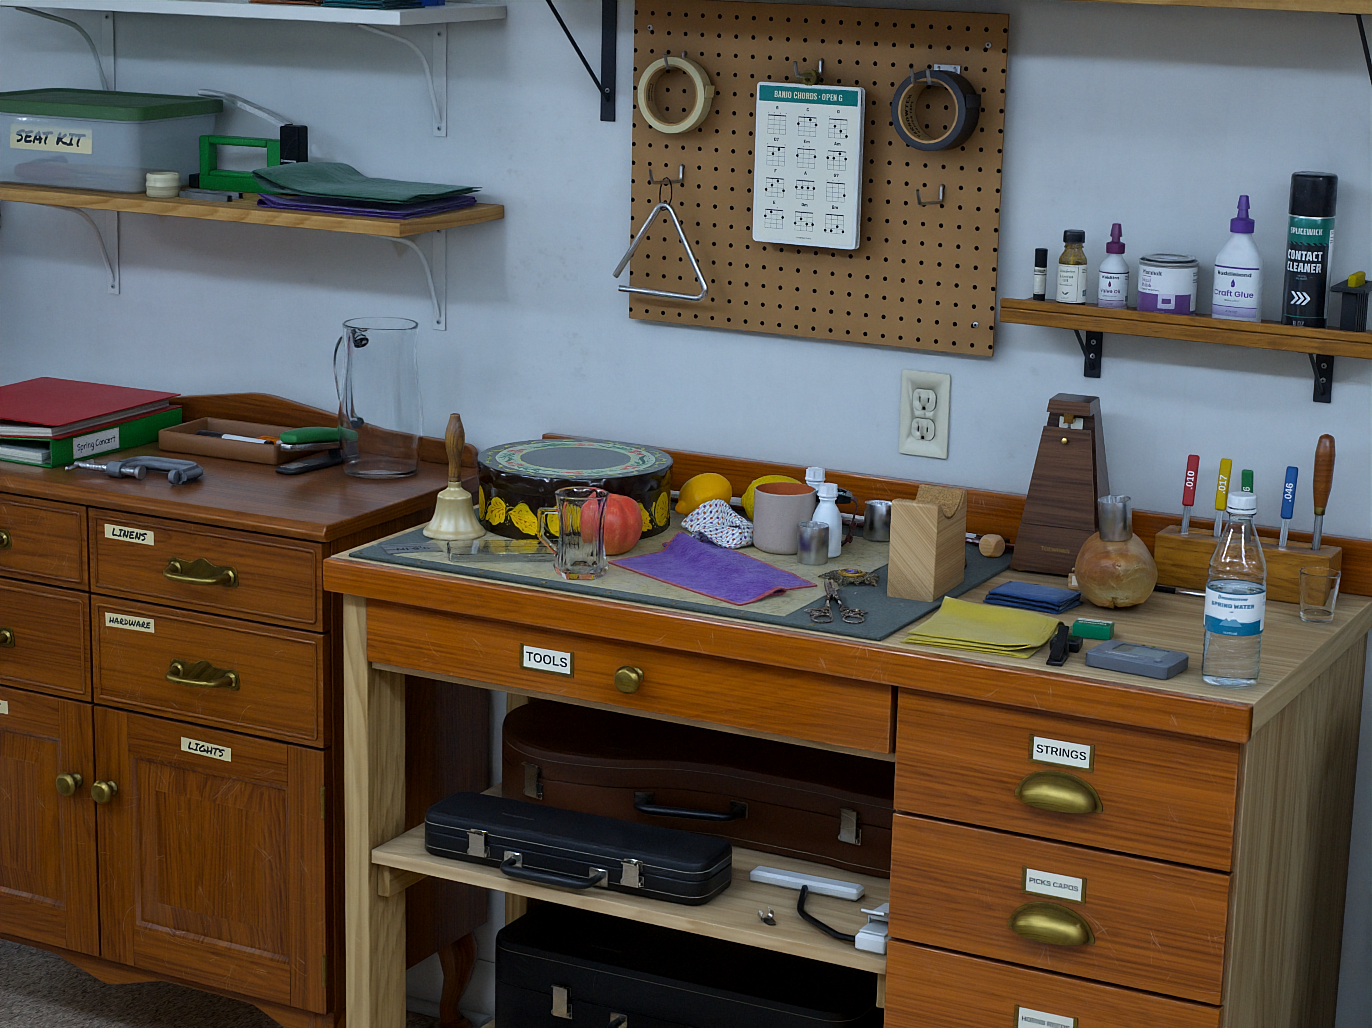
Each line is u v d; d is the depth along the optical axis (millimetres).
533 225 3881
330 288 4065
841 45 3582
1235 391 3445
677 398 3824
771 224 3634
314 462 3942
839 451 3722
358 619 3495
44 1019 4156
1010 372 3583
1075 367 3539
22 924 4011
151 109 3899
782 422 3754
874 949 3249
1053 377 3556
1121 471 3537
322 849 3718
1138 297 3401
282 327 4120
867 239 3617
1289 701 3073
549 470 3564
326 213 3752
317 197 3894
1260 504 3457
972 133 3506
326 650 3661
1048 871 3096
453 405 4002
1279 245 3383
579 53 3696
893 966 3214
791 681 3205
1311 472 3418
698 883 3383
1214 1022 3035
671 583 3352
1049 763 3068
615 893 3429
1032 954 3125
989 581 3429
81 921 3953
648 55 3718
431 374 4010
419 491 3809
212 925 3843
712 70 3677
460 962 4083
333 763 3707
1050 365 3555
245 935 3819
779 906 3398
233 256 4138
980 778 3114
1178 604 3339
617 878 3425
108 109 3889
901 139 3568
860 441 3704
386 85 3952
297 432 3898
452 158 3923
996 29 3478
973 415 3619
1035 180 3516
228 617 3725
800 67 3615
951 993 3184
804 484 3555
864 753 3200
